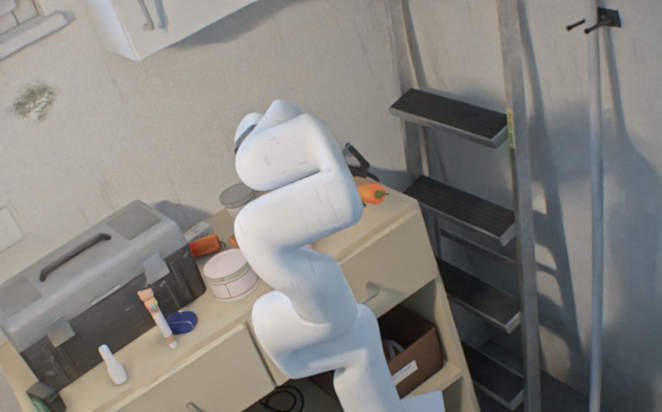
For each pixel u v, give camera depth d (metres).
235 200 1.947
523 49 1.801
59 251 1.772
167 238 1.701
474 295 2.132
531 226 1.912
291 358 1.359
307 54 2.060
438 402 1.580
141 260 1.683
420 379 2.039
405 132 2.166
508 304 2.053
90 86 1.824
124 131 1.895
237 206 1.958
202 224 1.983
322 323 1.262
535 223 2.127
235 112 2.015
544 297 2.277
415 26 2.104
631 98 1.599
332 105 2.140
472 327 2.641
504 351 2.627
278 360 1.326
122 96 1.867
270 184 1.234
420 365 2.021
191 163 2.001
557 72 1.747
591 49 1.537
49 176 1.841
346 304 1.256
